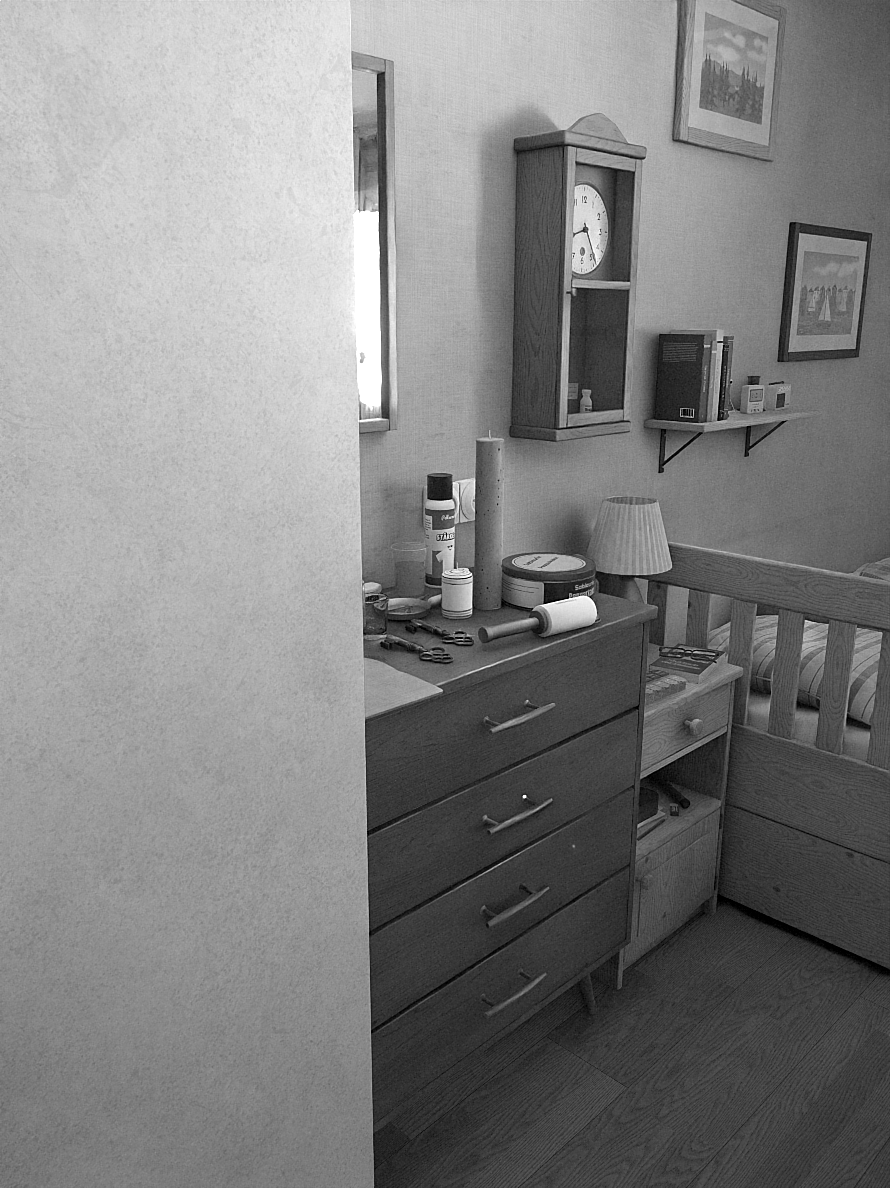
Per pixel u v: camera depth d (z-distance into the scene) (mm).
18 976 878
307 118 924
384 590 1901
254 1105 1114
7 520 797
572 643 1634
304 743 1066
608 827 1847
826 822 2157
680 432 2589
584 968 1882
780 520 3091
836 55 2799
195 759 969
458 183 1878
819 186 2870
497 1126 1743
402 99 1747
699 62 2319
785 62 2615
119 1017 962
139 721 917
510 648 1570
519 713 1587
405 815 1450
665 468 2570
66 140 774
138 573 888
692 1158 1678
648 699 2009
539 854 1702
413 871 1475
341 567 1056
